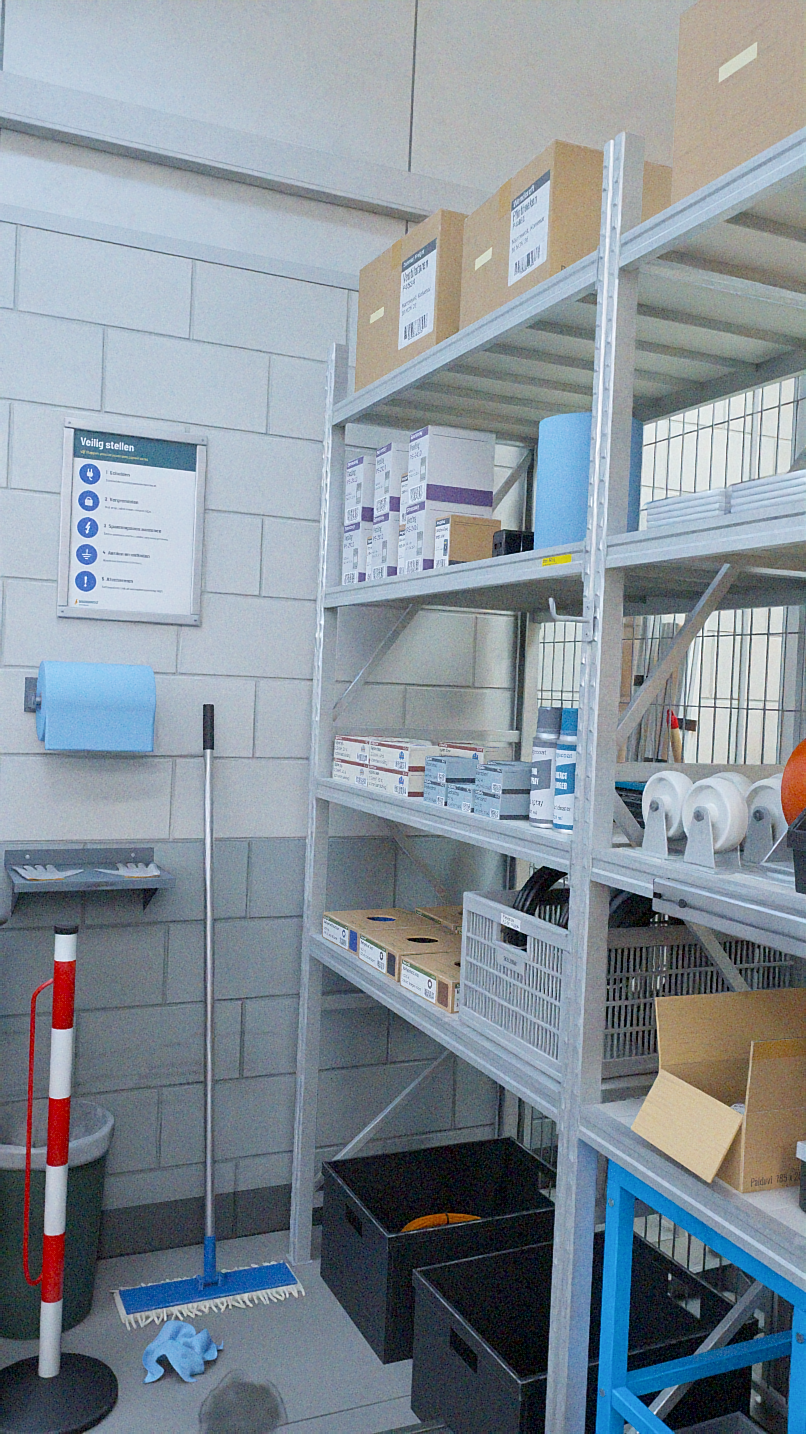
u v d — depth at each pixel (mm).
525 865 2966
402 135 2947
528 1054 1839
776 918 1207
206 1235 2598
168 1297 2537
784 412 3490
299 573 2872
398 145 2943
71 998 2163
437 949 2365
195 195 2734
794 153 1326
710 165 1500
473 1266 2261
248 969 2851
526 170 1943
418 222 2966
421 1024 2153
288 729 2874
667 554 1515
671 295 1862
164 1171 2781
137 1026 2743
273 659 2852
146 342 2699
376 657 2794
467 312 2155
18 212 2569
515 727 2988
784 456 3495
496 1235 2446
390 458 2461
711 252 1678
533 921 1830
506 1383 1897
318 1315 2527
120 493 2681
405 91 2946
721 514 1495
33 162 2583
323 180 2804
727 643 3430
